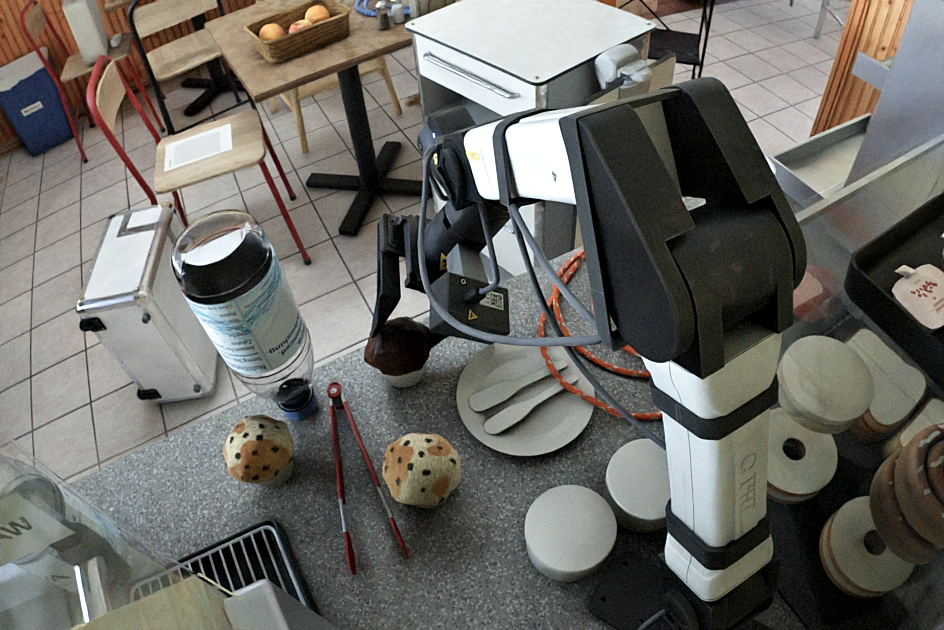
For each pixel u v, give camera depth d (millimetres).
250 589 322
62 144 2774
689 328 261
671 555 392
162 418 1683
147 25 1968
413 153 2471
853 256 329
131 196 2405
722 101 283
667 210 262
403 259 2076
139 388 1632
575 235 1430
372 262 2070
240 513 574
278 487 594
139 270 1417
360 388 671
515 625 502
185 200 2356
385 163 2375
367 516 574
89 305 1349
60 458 1582
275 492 590
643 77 1194
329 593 523
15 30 2409
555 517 520
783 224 277
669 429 346
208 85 2948
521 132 374
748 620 418
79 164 2622
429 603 517
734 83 2815
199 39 2399
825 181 870
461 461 611
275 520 543
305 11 1676
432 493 531
